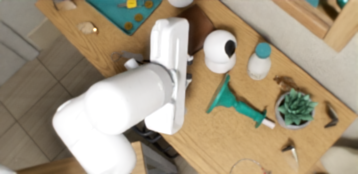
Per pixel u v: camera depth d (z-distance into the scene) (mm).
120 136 528
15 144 1914
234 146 846
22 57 2004
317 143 827
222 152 845
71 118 505
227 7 983
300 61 889
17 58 1951
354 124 921
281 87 871
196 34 914
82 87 1958
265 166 826
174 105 639
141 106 492
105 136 511
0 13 1657
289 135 838
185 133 867
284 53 924
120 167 501
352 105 852
